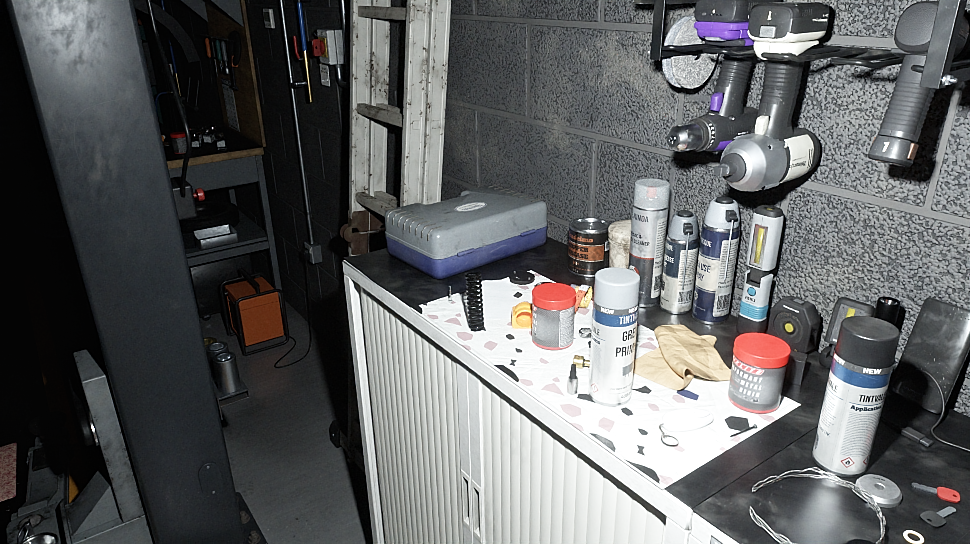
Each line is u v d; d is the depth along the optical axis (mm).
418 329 1352
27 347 3390
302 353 3291
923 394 982
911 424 956
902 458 889
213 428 1859
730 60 1053
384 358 1538
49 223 4516
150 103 1518
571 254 1451
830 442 852
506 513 1235
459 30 1812
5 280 4170
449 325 1250
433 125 1865
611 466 917
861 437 831
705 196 1286
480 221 1461
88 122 1460
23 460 2582
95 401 1709
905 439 925
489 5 1680
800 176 1121
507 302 1334
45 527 1950
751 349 964
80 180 1485
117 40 1443
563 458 1040
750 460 891
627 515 942
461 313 1294
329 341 3366
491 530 1305
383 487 1765
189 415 1806
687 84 1128
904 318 1037
